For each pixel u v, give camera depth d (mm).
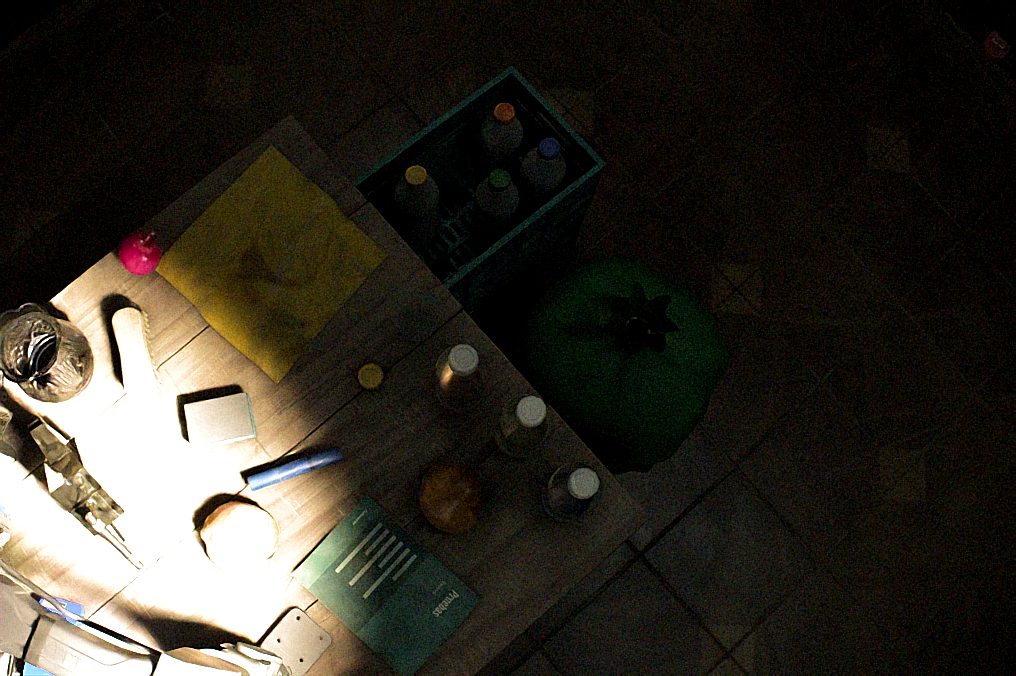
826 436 2204
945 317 2299
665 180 2339
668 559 2110
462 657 1308
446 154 2014
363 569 1323
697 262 2290
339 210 1452
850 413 2223
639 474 2154
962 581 2136
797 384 2231
